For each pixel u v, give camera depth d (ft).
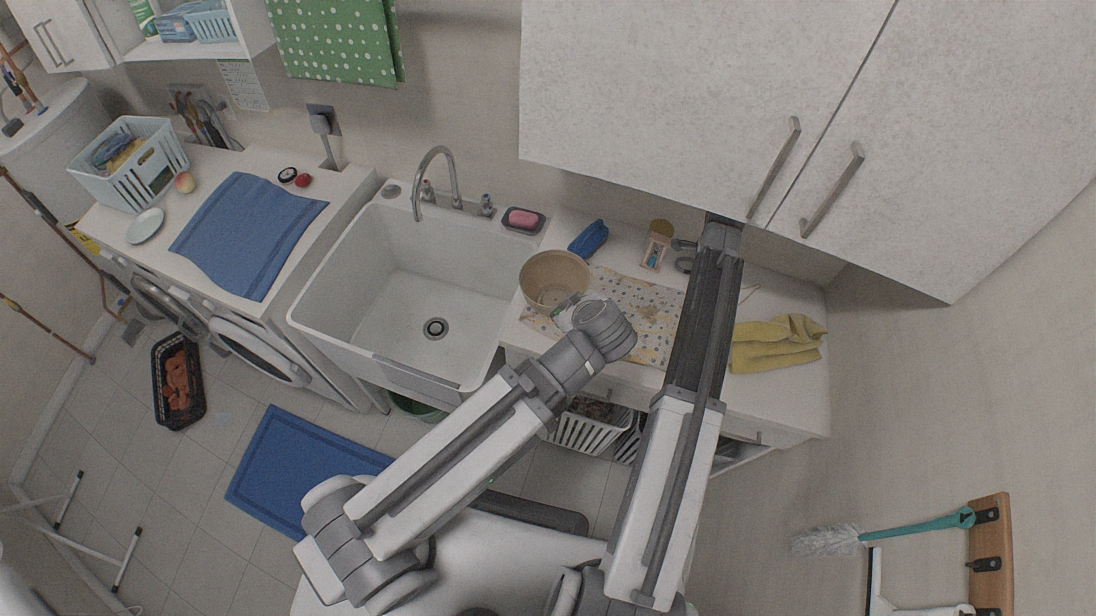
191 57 2.255
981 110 1.110
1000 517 1.194
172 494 4.579
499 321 4.668
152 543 4.127
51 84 3.400
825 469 2.846
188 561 4.140
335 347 3.404
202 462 4.930
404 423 5.705
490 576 1.829
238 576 4.207
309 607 1.618
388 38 2.147
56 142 3.034
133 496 4.403
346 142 4.015
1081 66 0.755
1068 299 1.150
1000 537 1.151
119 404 5.097
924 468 1.845
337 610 1.636
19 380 3.907
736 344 3.214
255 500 4.783
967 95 1.099
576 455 5.703
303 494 4.960
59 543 3.533
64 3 1.691
